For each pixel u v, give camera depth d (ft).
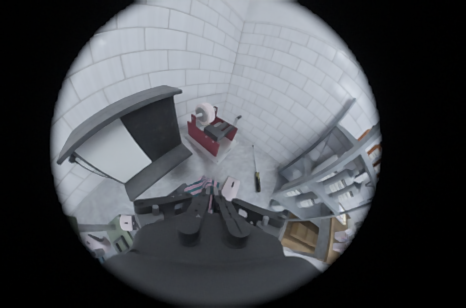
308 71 0.752
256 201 1.115
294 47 0.611
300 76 0.946
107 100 0.459
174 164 1.268
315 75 0.688
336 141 0.872
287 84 1.263
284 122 1.828
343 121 0.590
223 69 1.649
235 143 1.839
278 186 2.284
